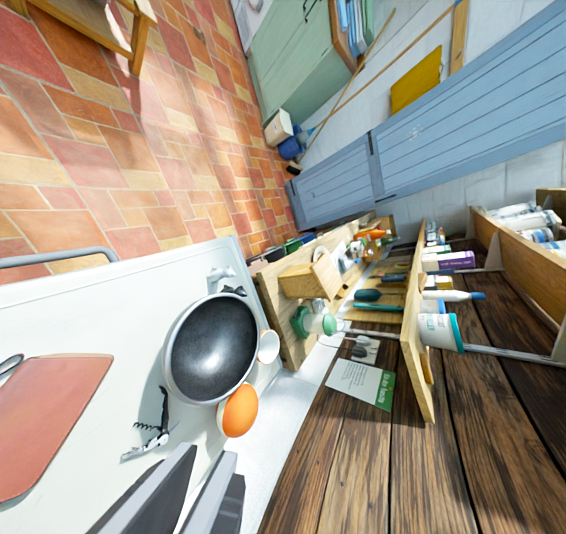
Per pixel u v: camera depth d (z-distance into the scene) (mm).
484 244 1452
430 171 1588
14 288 339
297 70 1848
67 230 979
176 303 499
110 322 405
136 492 64
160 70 1439
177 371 454
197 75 1662
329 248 1188
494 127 1385
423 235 1504
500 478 442
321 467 512
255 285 770
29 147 956
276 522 463
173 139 1420
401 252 1974
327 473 500
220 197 1657
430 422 519
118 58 1267
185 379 458
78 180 1034
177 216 1358
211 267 587
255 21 1969
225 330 575
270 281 733
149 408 439
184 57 1597
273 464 550
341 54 1734
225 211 1678
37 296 350
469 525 405
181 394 370
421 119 1537
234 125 1899
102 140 1130
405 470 471
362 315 1052
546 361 613
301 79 1844
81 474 373
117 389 405
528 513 409
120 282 423
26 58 1017
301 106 2162
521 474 444
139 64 1267
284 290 777
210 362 528
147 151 1281
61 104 1053
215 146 1691
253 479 538
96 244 1038
